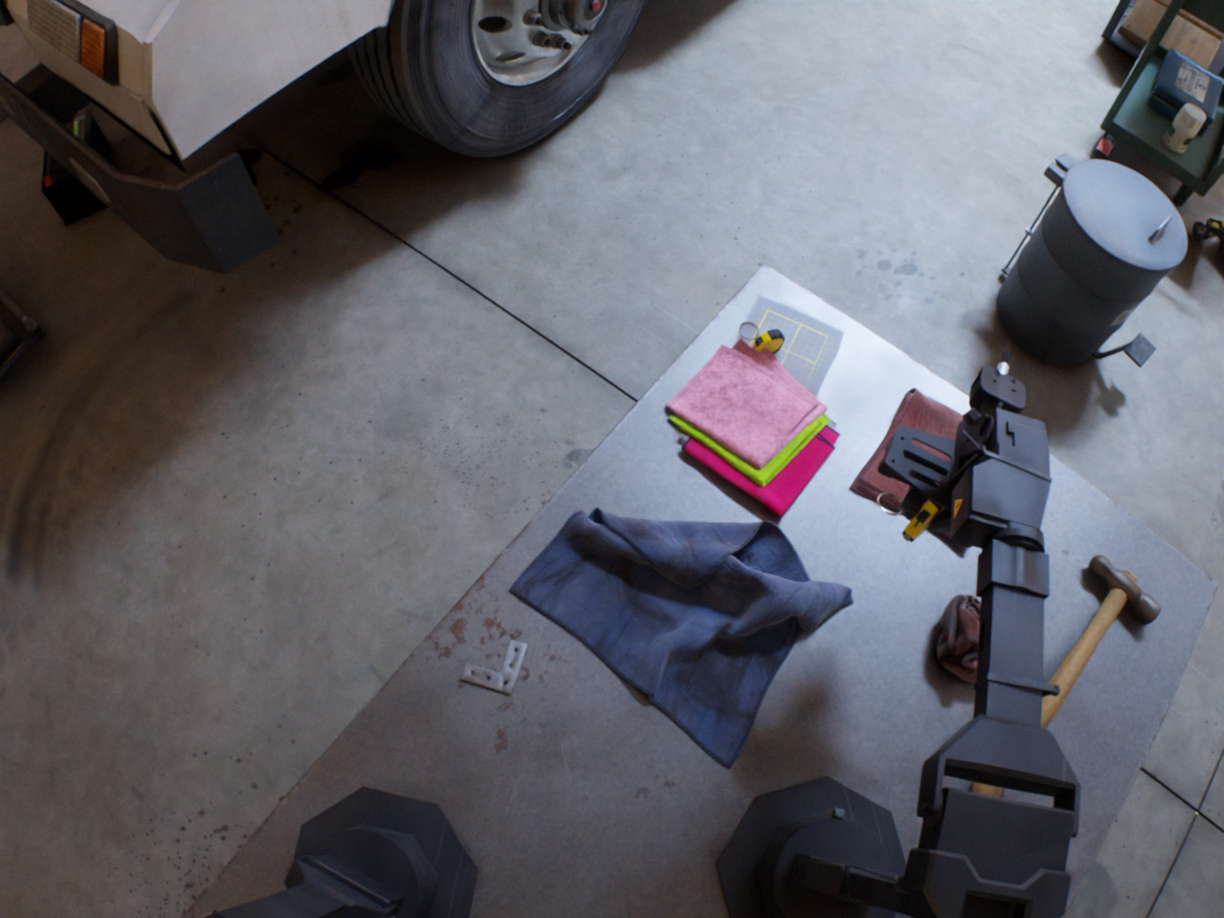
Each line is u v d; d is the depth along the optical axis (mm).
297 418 2006
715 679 906
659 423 1039
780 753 875
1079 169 1773
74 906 1498
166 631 1774
